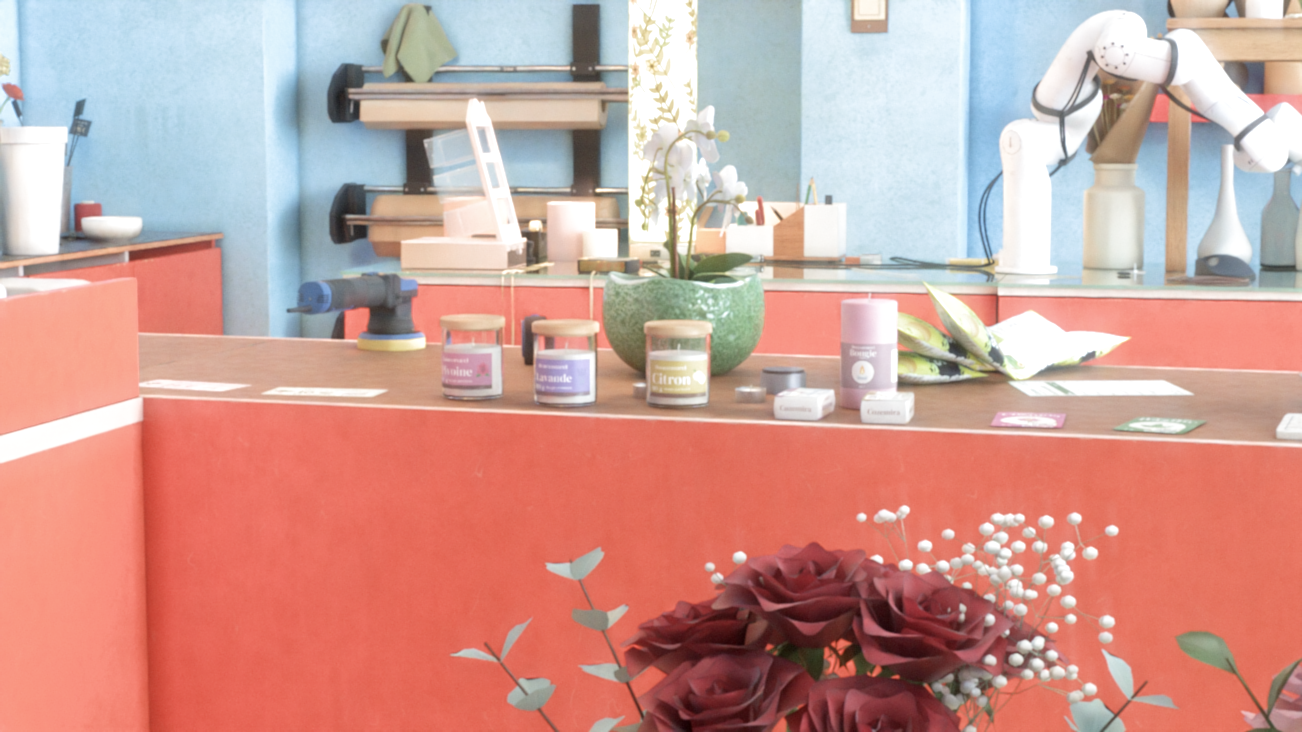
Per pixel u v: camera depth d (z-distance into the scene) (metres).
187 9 6.616
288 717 2.904
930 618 1.055
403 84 6.585
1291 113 4.566
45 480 2.677
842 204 5.131
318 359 3.340
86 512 2.779
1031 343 3.144
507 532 2.785
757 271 4.922
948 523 2.619
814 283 4.606
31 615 2.653
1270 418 2.710
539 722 2.799
